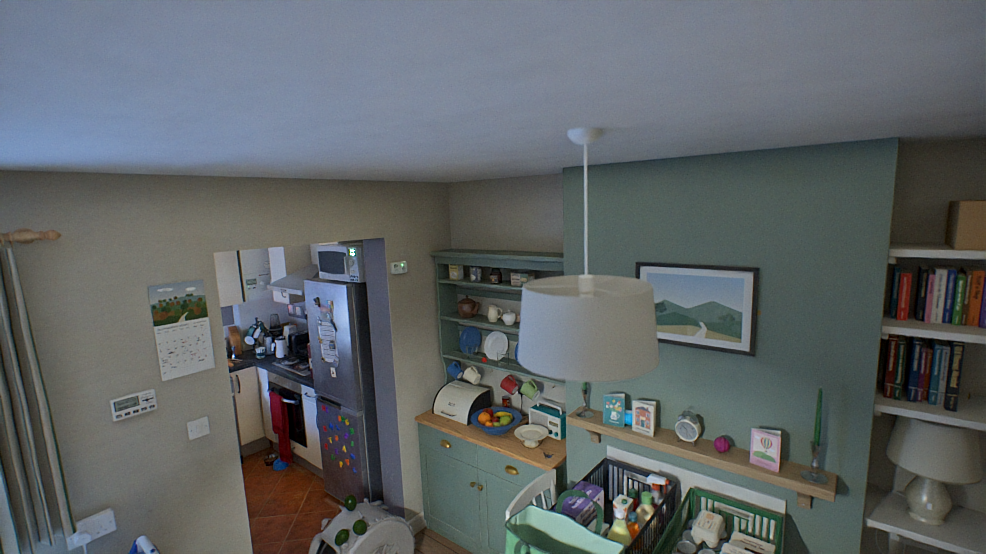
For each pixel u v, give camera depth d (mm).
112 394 1897
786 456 1900
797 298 1796
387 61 585
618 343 1092
